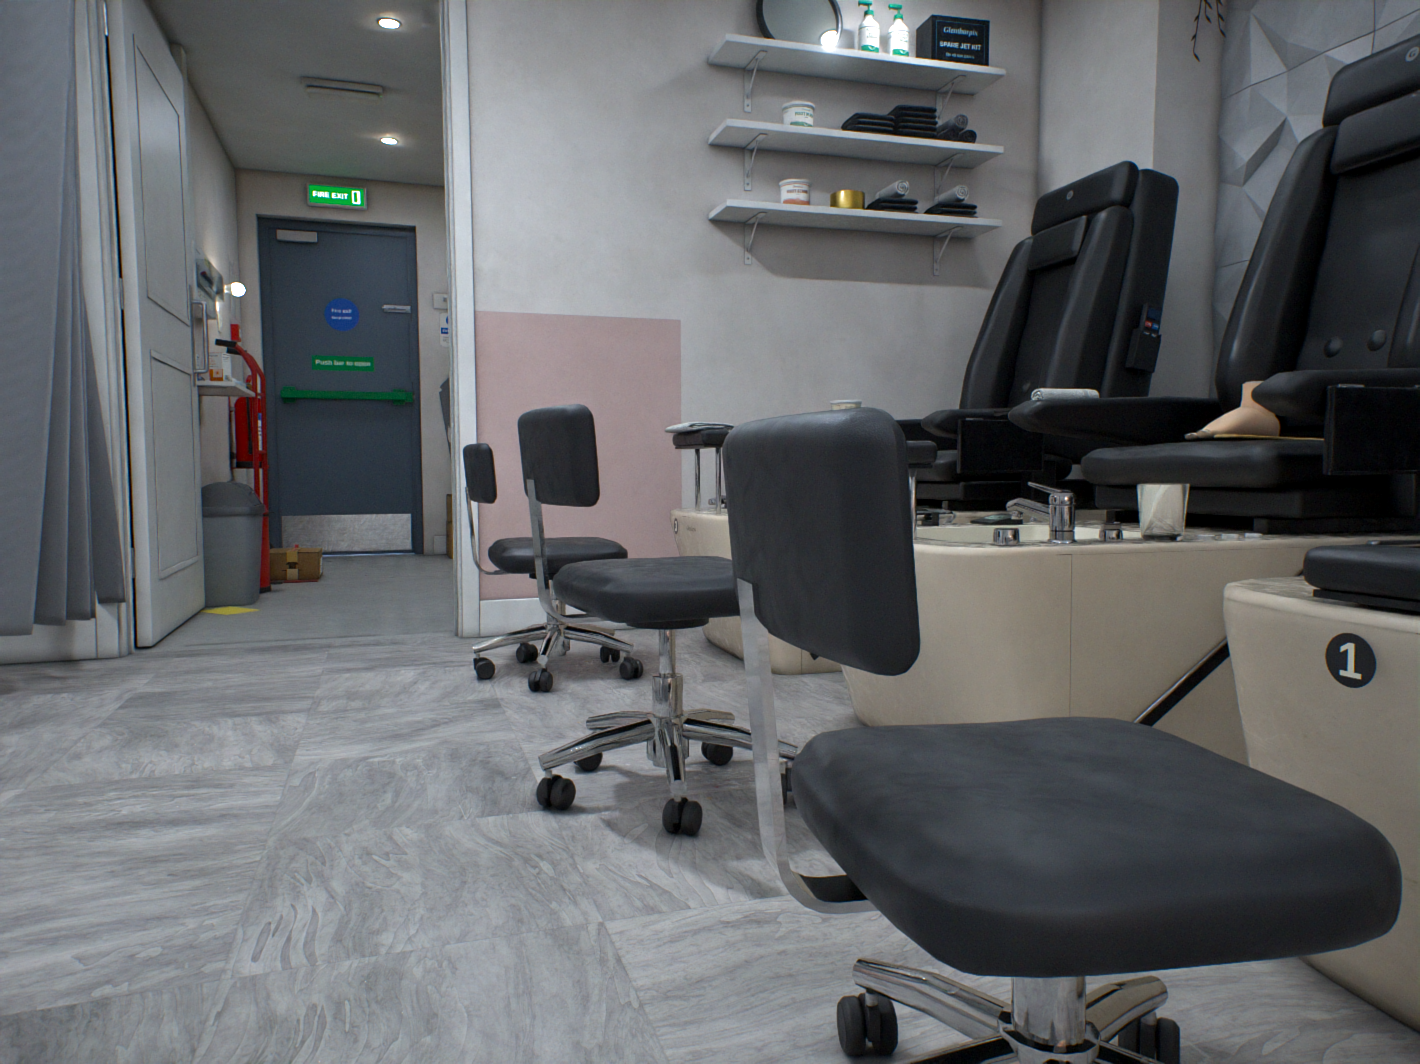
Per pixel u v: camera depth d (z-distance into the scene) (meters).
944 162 3.658
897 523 0.543
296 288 6.233
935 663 1.699
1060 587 1.607
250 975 1.115
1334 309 2.251
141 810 1.655
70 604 2.744
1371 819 0.952
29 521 2.498
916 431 3.452
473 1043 0.978
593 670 2.747
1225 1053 0.965
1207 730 1.708
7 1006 1.066
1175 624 1.677
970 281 3.783
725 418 3.522
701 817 1.530
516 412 3.303
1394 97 2.218
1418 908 0.938
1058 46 3.722
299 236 6.182
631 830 1.537
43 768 1.897
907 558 0.545
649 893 1.311
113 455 2.964
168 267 3.515
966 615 1.610
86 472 2.743
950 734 0.835
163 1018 1.034
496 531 3.304
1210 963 0.586
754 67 3.462
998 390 3.364
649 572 1.559
